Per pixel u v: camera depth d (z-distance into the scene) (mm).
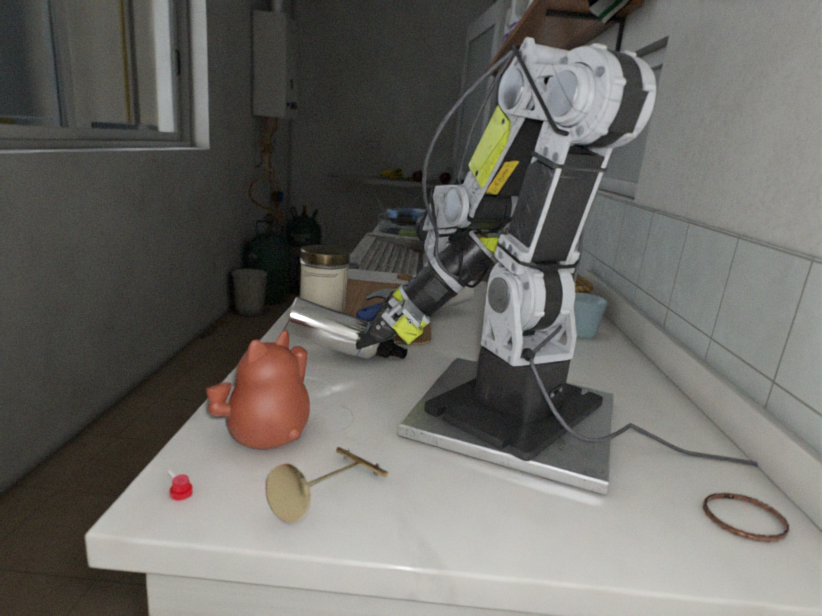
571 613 377
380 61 4372
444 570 373
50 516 1611
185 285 2850
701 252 719
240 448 492
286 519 401
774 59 608
